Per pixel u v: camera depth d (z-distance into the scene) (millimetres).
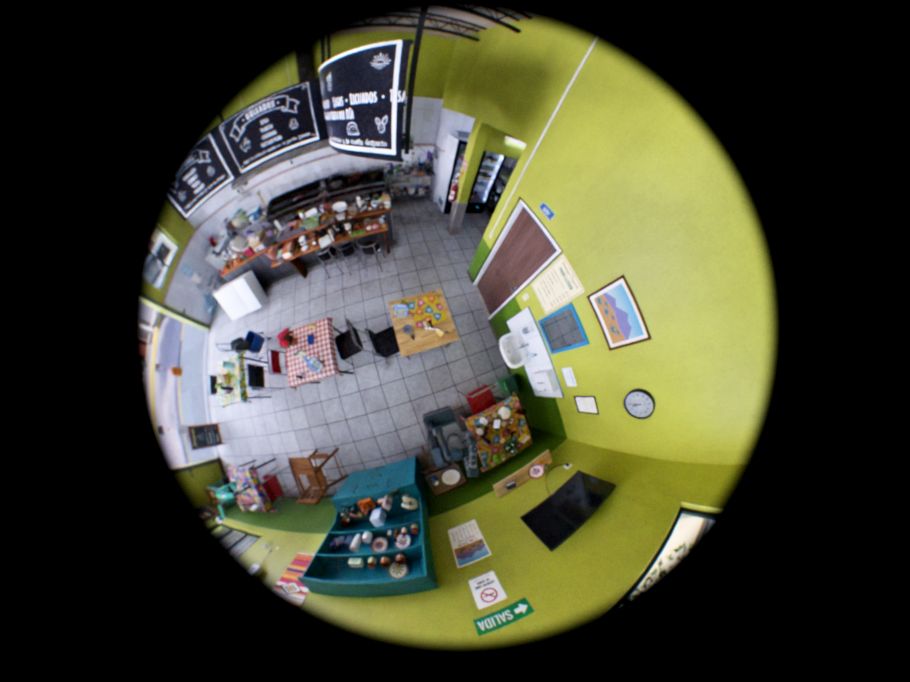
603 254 973
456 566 506
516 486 1301
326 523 889
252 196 1490
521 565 406
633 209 607
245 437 1289
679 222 352
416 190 3711
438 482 1459
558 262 1429
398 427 2304
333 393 2208
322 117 757
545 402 2142
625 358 981
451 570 470
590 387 1377
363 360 2507
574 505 668
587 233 1035
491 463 1741
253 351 1736
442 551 675
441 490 1486
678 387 530
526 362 2222
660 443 594
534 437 2214
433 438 1555
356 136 736
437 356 2816
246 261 1527
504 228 2021
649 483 455
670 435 524
